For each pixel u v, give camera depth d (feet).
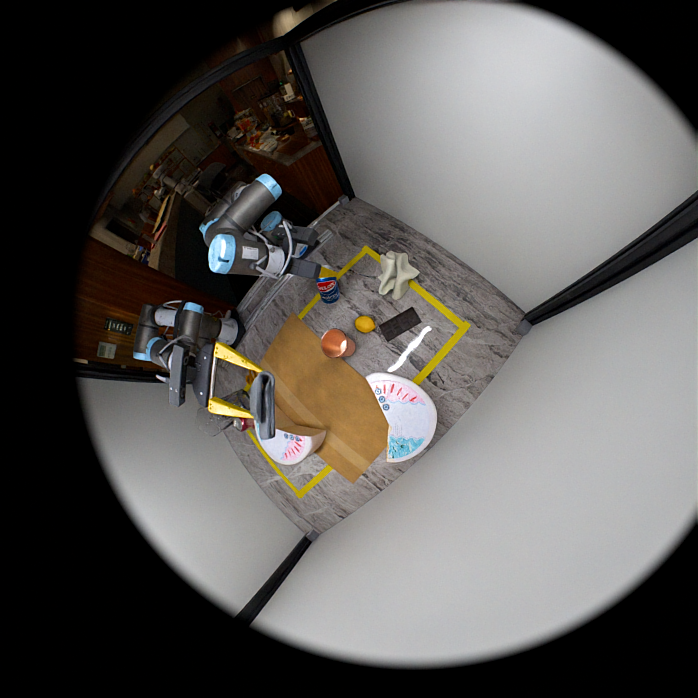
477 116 0.667
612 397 0.438
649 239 0.431
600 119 0.278
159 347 0.613
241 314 2.239
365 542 0.835
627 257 0.596
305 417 1.869
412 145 1.159
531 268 1.465
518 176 0.875
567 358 0.905
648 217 0.415
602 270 0.806
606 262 0.794
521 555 0.255
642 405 0.297
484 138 0.783
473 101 0.586
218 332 1.749
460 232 1.805
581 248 0.921
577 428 0.508
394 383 1.613
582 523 0.214
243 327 2.057
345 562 0.677
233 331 1.971
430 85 0.593
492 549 0.339
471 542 0.424
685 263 0.269
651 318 0.408
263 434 0.856
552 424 0.659
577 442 0.459
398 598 0.282
